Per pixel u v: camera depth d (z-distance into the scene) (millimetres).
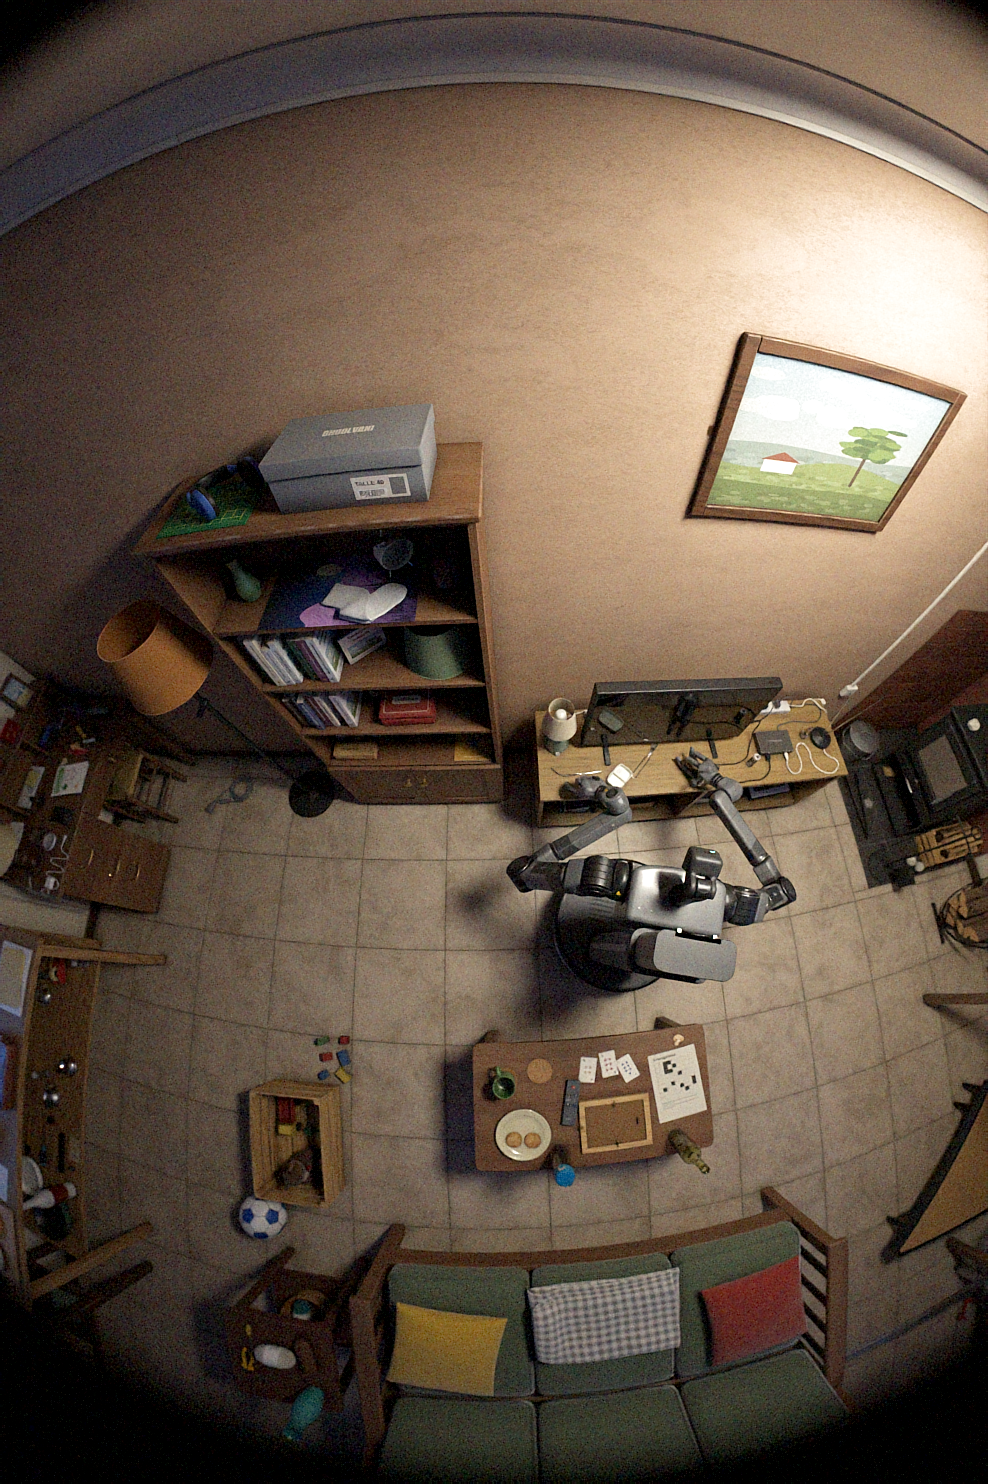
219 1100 1435
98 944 1746
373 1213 1221
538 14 254
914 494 1033
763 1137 1387
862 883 2028
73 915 1683
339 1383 491
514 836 2235
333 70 319
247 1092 1478
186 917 1915
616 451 988
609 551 1266
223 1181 1209
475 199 533
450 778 1966
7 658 1460
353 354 757
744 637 1644
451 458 901
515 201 539
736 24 215
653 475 1045
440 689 1684
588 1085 1291
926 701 2230
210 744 2316
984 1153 987
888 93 256
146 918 1883
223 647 1104
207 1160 1254
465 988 1829
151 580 1219
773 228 544
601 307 705
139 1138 1242
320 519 790
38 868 1298
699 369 806
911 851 2096
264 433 878
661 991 1810
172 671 1137
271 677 1269
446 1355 614
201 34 166
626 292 678
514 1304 805
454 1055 1659
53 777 1546
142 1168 1154
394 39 286
